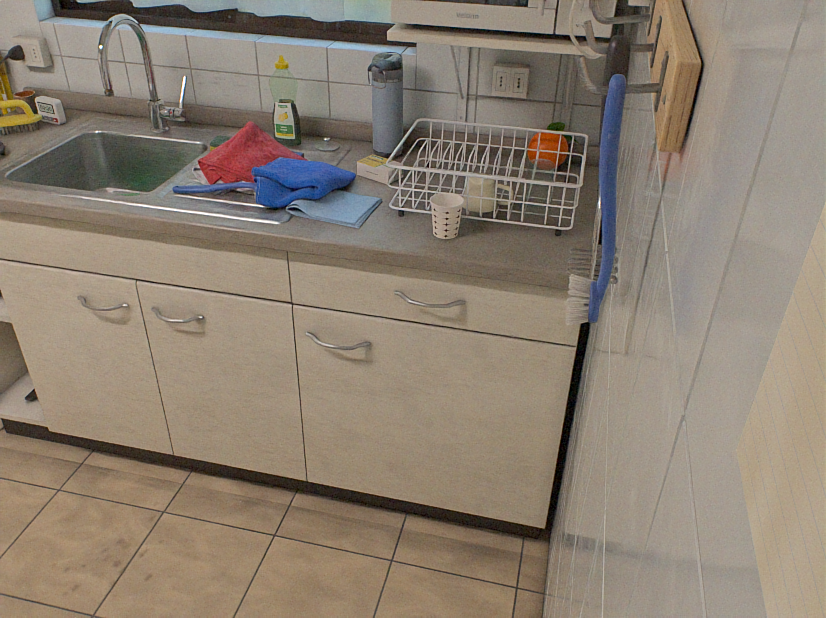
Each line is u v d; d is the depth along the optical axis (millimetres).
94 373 1974
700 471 357
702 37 566
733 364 324
